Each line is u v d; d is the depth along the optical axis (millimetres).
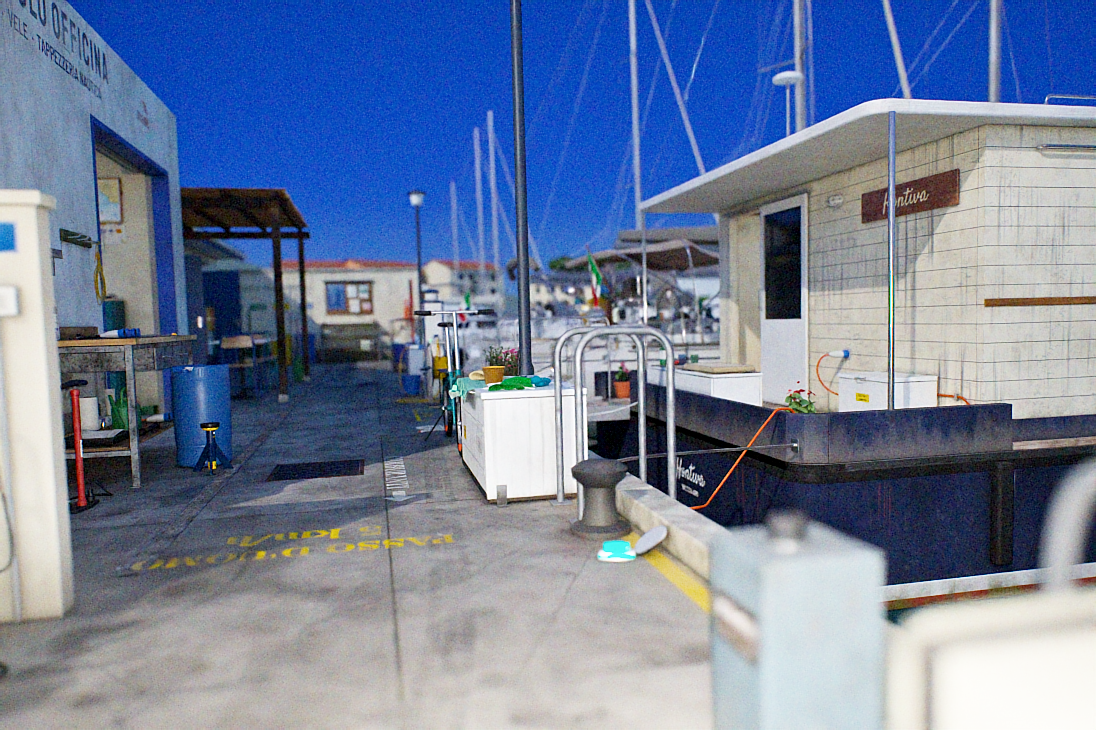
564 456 3943
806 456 4741
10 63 4665
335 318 19026
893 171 4743
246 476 4803
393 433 6516
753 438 4822
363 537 3360
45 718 1859
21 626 2445
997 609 801
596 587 2662
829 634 1308
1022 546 5086
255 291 18581
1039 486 5078
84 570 3000
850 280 6630
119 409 5173
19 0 4823
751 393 6094
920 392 5602
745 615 1350
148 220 8216
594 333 3449
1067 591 1056
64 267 5356
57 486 2515
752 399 6099
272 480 4643
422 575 2835
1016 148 5183
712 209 8899
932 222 5642
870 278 6365
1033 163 5220
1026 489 5057
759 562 1304
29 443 2464
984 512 4998
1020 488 5046
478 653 2157
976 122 5072
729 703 1429
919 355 5831
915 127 5165
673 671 2016
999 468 4925
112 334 4563
